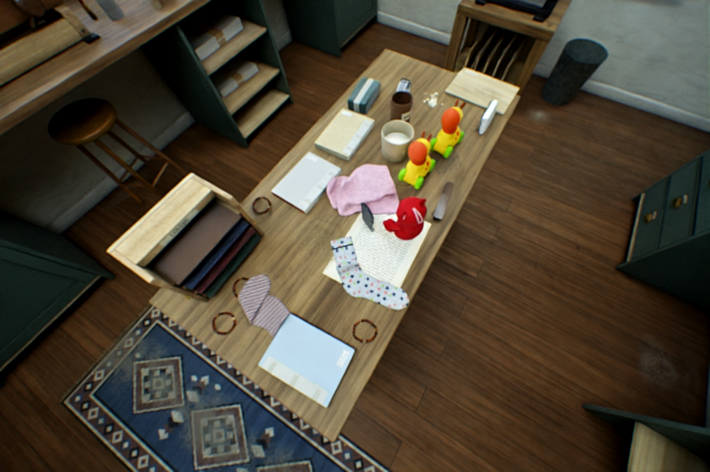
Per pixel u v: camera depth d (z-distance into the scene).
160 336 1.518
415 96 1.077
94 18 1.240
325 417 0.626
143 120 1.918
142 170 2.017
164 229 0.598
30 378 1.438
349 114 1.003
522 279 1.644
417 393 1.395
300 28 2.520
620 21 1.921
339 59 2.551
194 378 1.428
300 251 0.801
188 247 0.635
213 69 1.607
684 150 2.056
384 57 1.183
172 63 1.644
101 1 1.178
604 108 2.251
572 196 1.891
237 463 1.276
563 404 1.370
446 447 1.300
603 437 1.311
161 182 1.969
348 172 0.922
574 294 1.603
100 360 1.473
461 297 1.601
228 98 1.899
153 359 1.468
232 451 1.296
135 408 1.373
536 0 1.698
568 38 2.139
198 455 1.290
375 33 2.721
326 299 0.741
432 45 2.630
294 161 0.944
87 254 1.735
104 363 1.462
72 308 1.573
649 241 1.510
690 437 0.937
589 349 1.477
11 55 1.035
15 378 1.439
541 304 1.580
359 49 2.613
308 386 0.631
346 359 0.655
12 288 1.270
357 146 0.955
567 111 2.240
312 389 0.629
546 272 1.661
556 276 1.650
